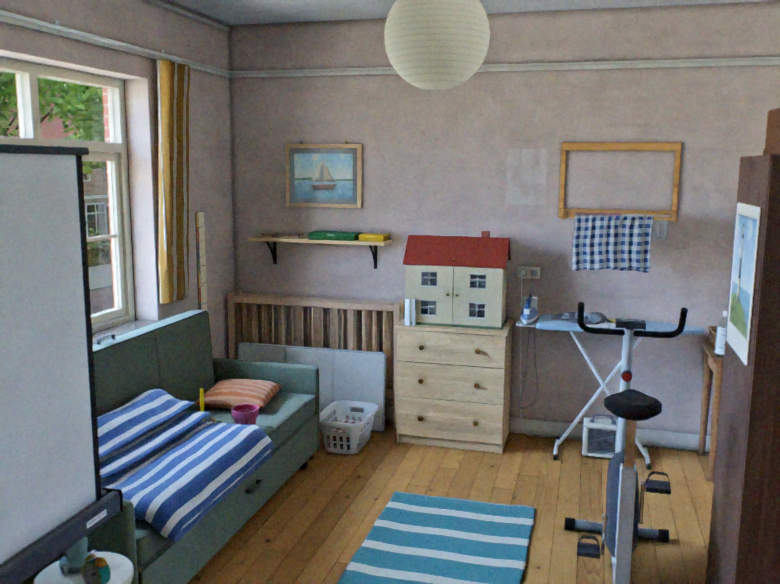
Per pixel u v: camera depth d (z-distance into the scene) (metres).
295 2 4.516
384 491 4.233
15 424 1.886
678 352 4.829
